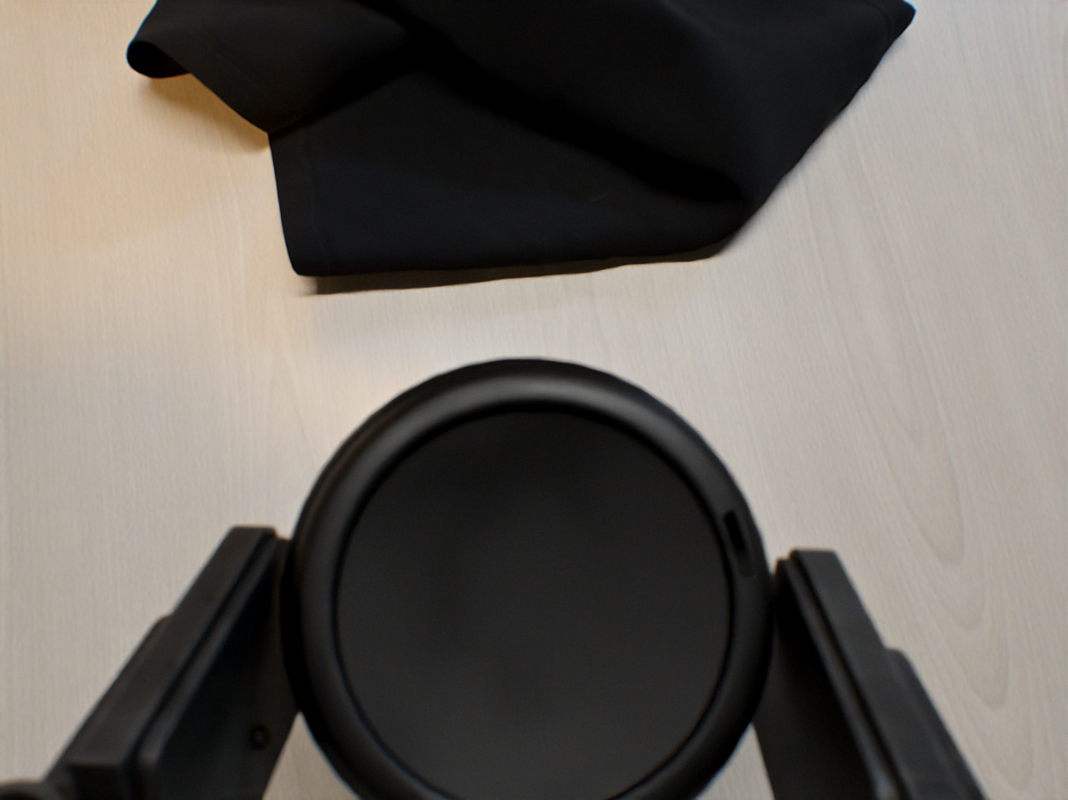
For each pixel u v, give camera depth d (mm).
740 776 187
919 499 203
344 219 200
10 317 203
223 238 209
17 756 182
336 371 203
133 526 193
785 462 203
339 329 206
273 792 182
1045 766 191
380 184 208
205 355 203
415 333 206
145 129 215
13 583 189
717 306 211
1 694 184
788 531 200
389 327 206
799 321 211
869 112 225
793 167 211
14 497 193
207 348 203
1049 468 206
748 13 219
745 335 210
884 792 70
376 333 206
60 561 191
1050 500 204
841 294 214
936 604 198
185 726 77
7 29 219
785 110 202
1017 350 212
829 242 217
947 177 222
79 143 213
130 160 213
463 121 217
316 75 204
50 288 205
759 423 205
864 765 73
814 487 202
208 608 88
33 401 198
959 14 233
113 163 212
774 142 200
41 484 194
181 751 77
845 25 214
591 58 197
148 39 189
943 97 227
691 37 194
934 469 205
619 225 204
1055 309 215
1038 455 207
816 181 220
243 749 92
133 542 192
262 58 197
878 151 223
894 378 209
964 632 197
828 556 99
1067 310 215
